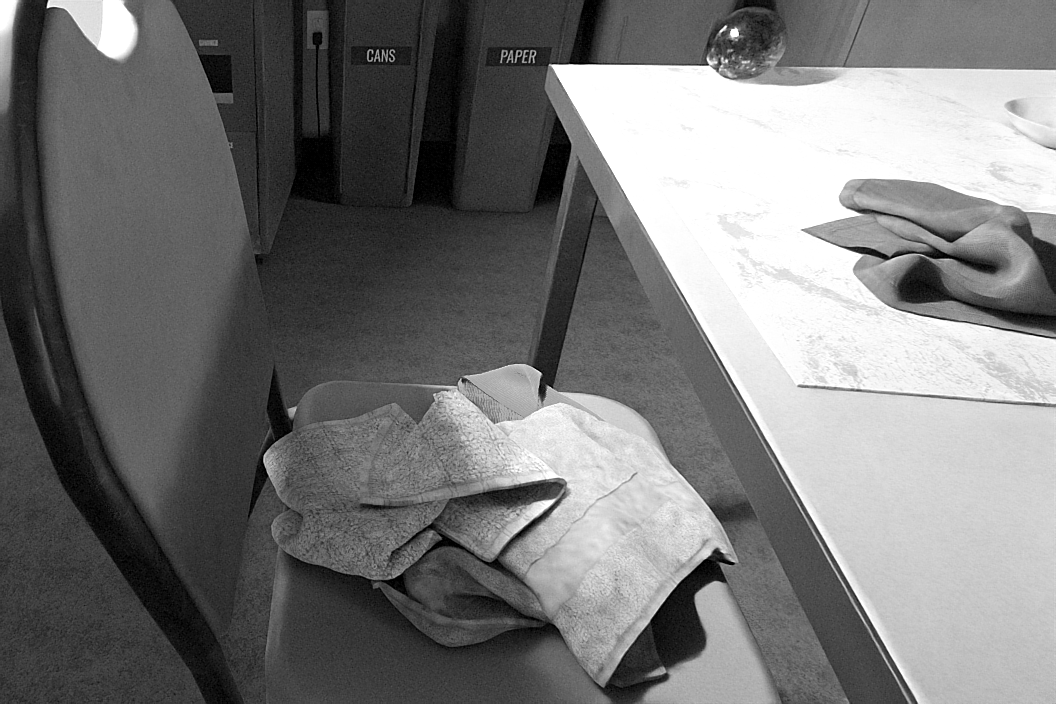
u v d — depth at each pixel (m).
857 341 0.390
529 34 1.961
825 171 0.573
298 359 1.674
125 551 0.392
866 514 0.297
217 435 0.527
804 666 1.034
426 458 0.608
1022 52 1.588
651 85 0.772
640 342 1.680
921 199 0.505
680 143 0.633
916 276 0.425
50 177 0.337
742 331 0.404
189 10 1.660
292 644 0.532
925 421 0.340
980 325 0.398
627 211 0.543
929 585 0.269
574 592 0.514
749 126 0.661
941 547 0.282
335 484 0.622
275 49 1.829
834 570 0.277
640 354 1.643
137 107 0.450
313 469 0.661
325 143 2.576
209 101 0.622
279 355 1.689
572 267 0.922
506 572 0.542
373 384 0.778
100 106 0.395
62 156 0.344
